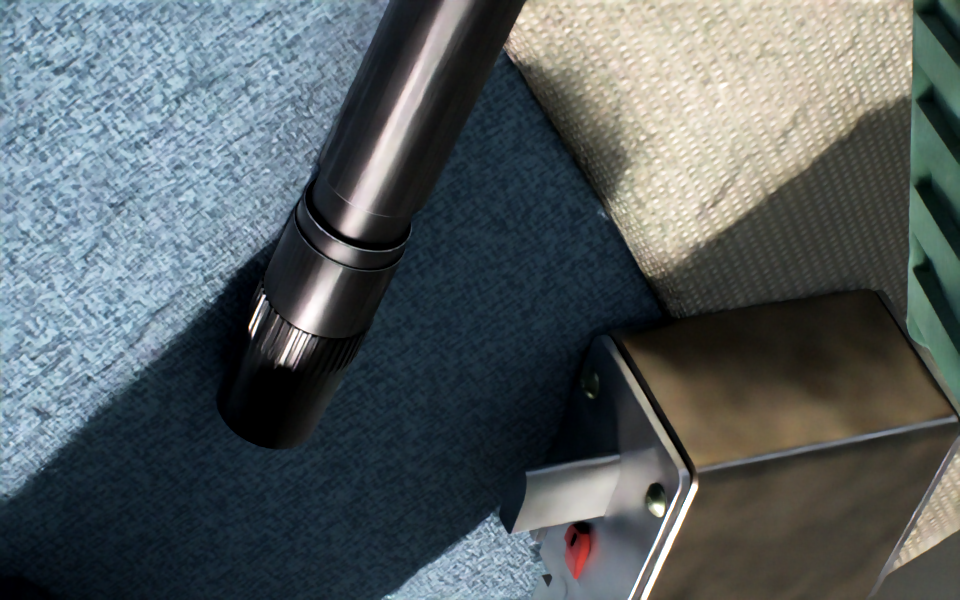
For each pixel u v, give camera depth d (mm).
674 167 333
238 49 281
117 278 299
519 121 314
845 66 334
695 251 349
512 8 271
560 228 333
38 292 294
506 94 309
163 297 305
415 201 289
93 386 311
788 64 328
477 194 320
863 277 373
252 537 350
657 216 339
